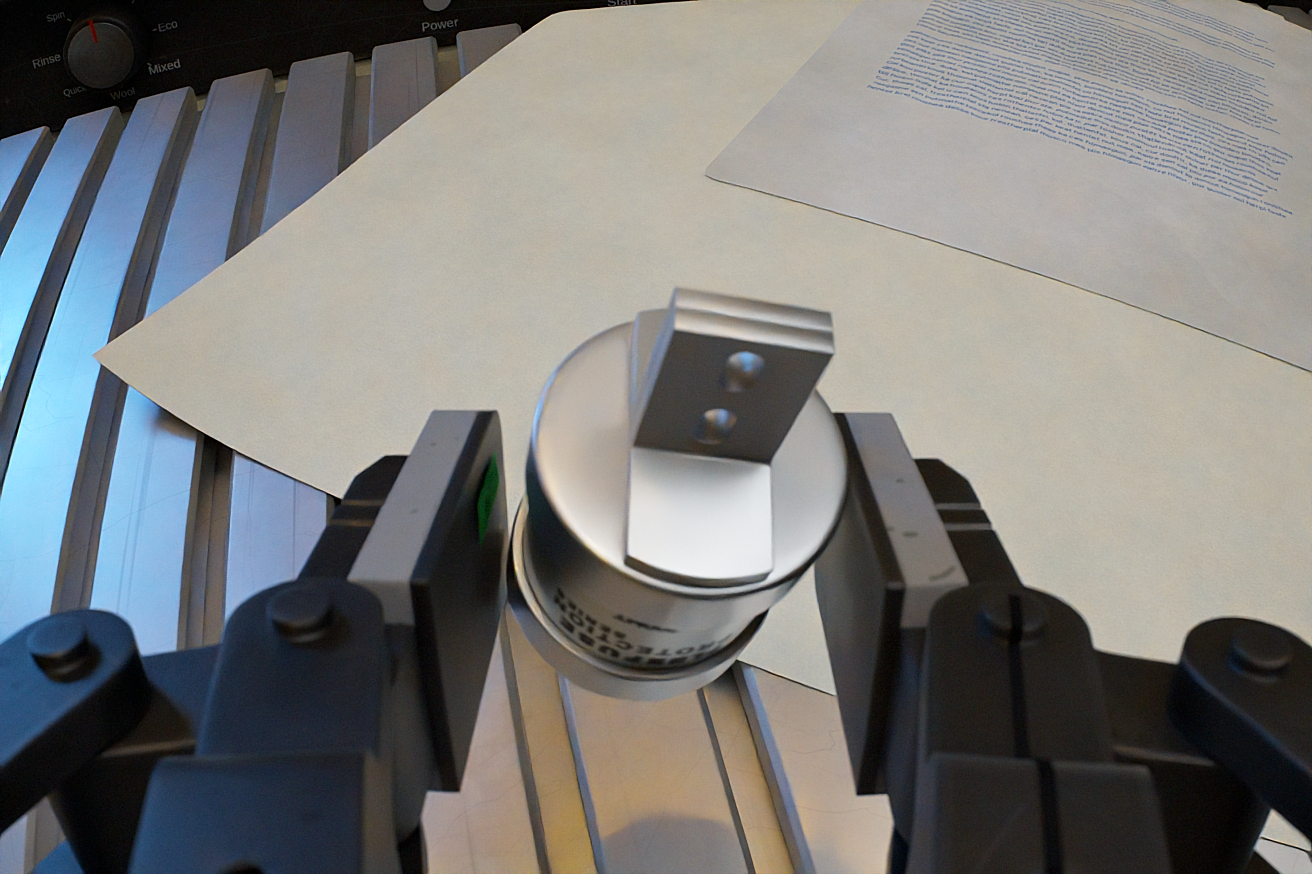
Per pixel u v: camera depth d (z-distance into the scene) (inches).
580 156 12.35
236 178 12.40
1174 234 11.37
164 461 9.02
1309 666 2.59
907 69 14.01
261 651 2.68
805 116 12.98
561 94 13.49
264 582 8.10
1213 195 12.03
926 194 11.75
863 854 6.57
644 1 22.57
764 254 10.95
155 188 12.43
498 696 7.43
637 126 12.84
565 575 3.82
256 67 21.41
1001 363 9.80
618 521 3.50
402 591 3.13
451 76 15.06
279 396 9.54
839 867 6.51
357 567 3.17
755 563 3.44
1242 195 12.09
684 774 7.01
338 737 2.39
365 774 2.02
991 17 15.35
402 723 2.98
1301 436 9.13
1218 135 13.14
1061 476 8.80
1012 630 2.73
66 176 12.84
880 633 3.20
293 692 2.53
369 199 11.84
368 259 11.01
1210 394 9.52
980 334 10.08
